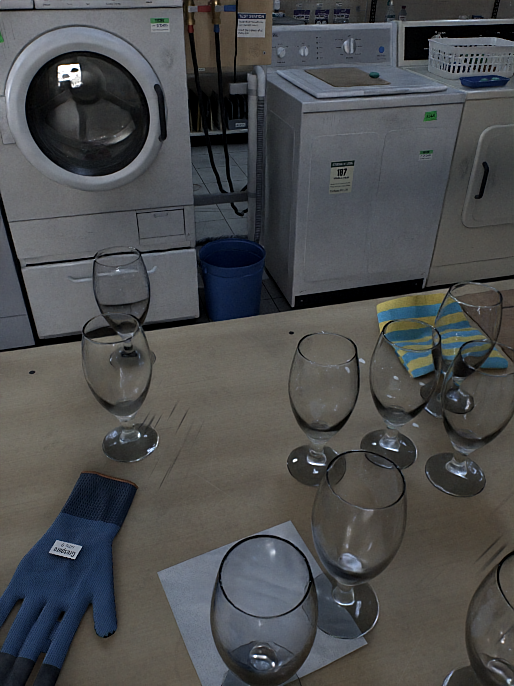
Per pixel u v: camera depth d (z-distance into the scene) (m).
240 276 2.381
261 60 2.327
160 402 0.811
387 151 2.302
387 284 2.702
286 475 0.702
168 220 2.231
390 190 2.407
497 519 0.650
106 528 0.623
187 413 0.793
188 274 2.381
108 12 1.792
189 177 2.155
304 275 2.529
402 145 2.305
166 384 0.844
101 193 2.102
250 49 2.292
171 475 0.701
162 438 0.753
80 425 0.772
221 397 0.821
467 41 2.610
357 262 2.568
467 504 0.667
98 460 0.720
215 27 2.166
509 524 0.644
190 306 2.471
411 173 2.389
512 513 0.657
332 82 2.270
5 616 0.546
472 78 2.396
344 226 2.444
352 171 2.309
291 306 2.620
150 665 0.516
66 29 1.763
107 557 0.593
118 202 2.138
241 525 0.641
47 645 0.523
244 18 2.223
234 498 0.672
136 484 0.689
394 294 2.772
